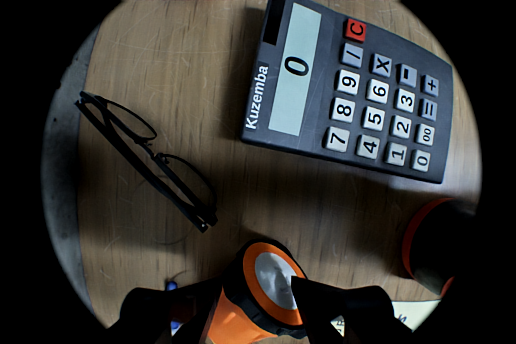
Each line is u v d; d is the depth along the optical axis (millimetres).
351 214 175
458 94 168
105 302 179
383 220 176
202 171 171
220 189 172
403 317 181
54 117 137
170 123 168
